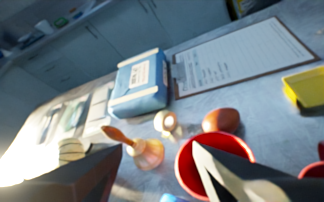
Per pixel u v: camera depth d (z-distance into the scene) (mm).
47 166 578
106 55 2137
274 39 466
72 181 62
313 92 341
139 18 1788
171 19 1804
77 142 494
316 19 451
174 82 542
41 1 2145
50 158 597
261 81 413
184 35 1949
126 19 1793
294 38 439
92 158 86
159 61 560
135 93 501
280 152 310
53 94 2535
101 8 1658
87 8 1893
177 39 1986
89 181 72
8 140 1857
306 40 425
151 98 465
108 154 92
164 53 621
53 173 68
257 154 325
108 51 2092
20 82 2180
